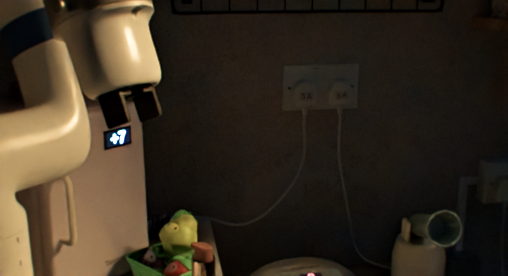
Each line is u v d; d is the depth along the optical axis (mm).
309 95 1140
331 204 1235
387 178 1239
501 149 1262
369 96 1193
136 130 898
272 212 1221
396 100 1203
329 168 1216
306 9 1136
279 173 1203
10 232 594
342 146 1209
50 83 660
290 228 1234
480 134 1247
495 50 1208
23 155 597
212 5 1110
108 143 857
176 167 1171
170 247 867
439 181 1258
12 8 658
